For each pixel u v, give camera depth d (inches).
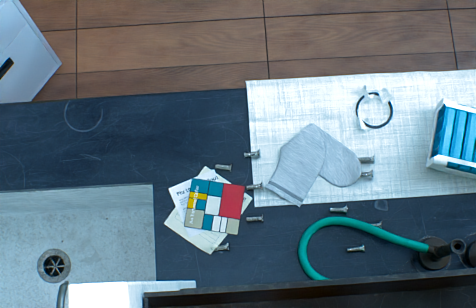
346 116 50.24
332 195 48.93
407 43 85.68
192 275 47.67
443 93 50.51
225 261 47.90
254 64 84.92
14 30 69.48
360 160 49.14
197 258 47.94
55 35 85.68
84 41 85.51
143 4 86.66
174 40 85.58
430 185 49.13
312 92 50.46
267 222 48.53
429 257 47.47
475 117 48.22
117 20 86.15
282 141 49.76
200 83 84.32
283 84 50.94
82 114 50.23
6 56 71.30
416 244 46.59
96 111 50.28
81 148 49.65
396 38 85.81
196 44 85.47
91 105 50.39
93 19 86.18
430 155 49.13
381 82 50.83
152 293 20.06
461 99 50.39
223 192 48.92
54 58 81.41
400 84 50.73
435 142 49.62
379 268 47.84
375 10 86.66
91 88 84.12
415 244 46.59
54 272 57.38
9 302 55.63
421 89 50.56
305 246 47.65
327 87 50.62
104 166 49.37
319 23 86.19
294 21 86.23
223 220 48.47
